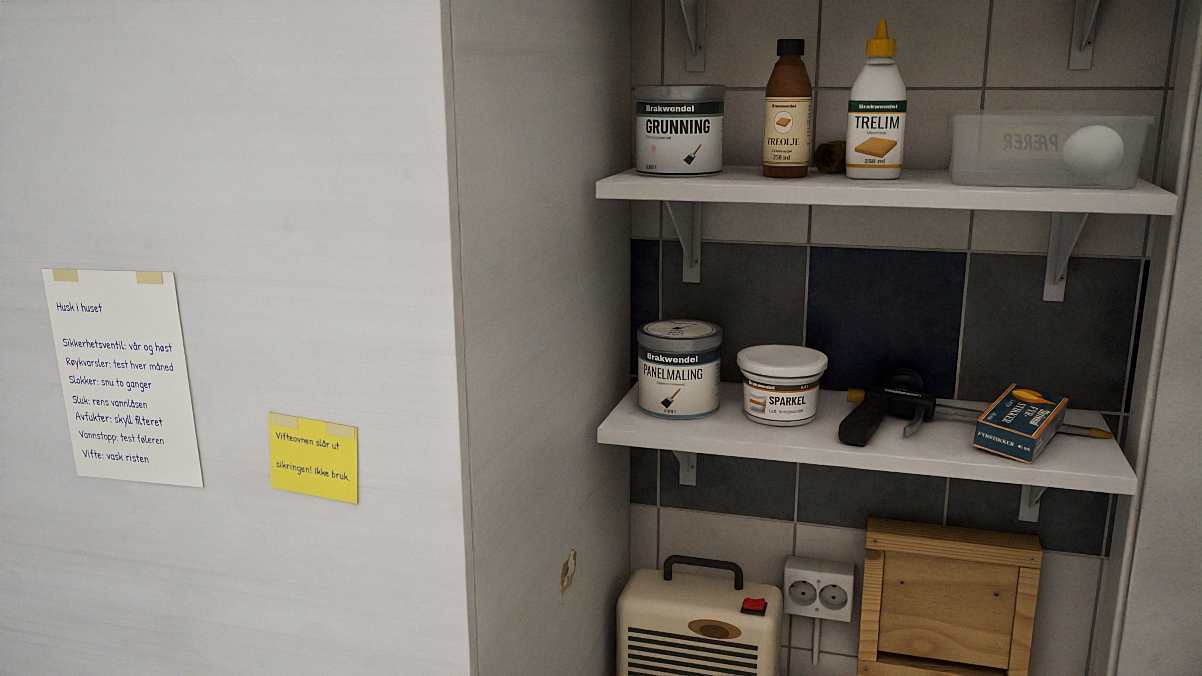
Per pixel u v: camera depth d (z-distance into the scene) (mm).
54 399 1001
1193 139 1042
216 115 868
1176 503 1135
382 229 852
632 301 1429
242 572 989
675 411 1263
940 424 1245
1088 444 1176
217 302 917
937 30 1231
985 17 1213
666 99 1174
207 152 880
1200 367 1093
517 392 1008
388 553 934
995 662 1366
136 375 963
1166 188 1096
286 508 954
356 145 839
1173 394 1107
